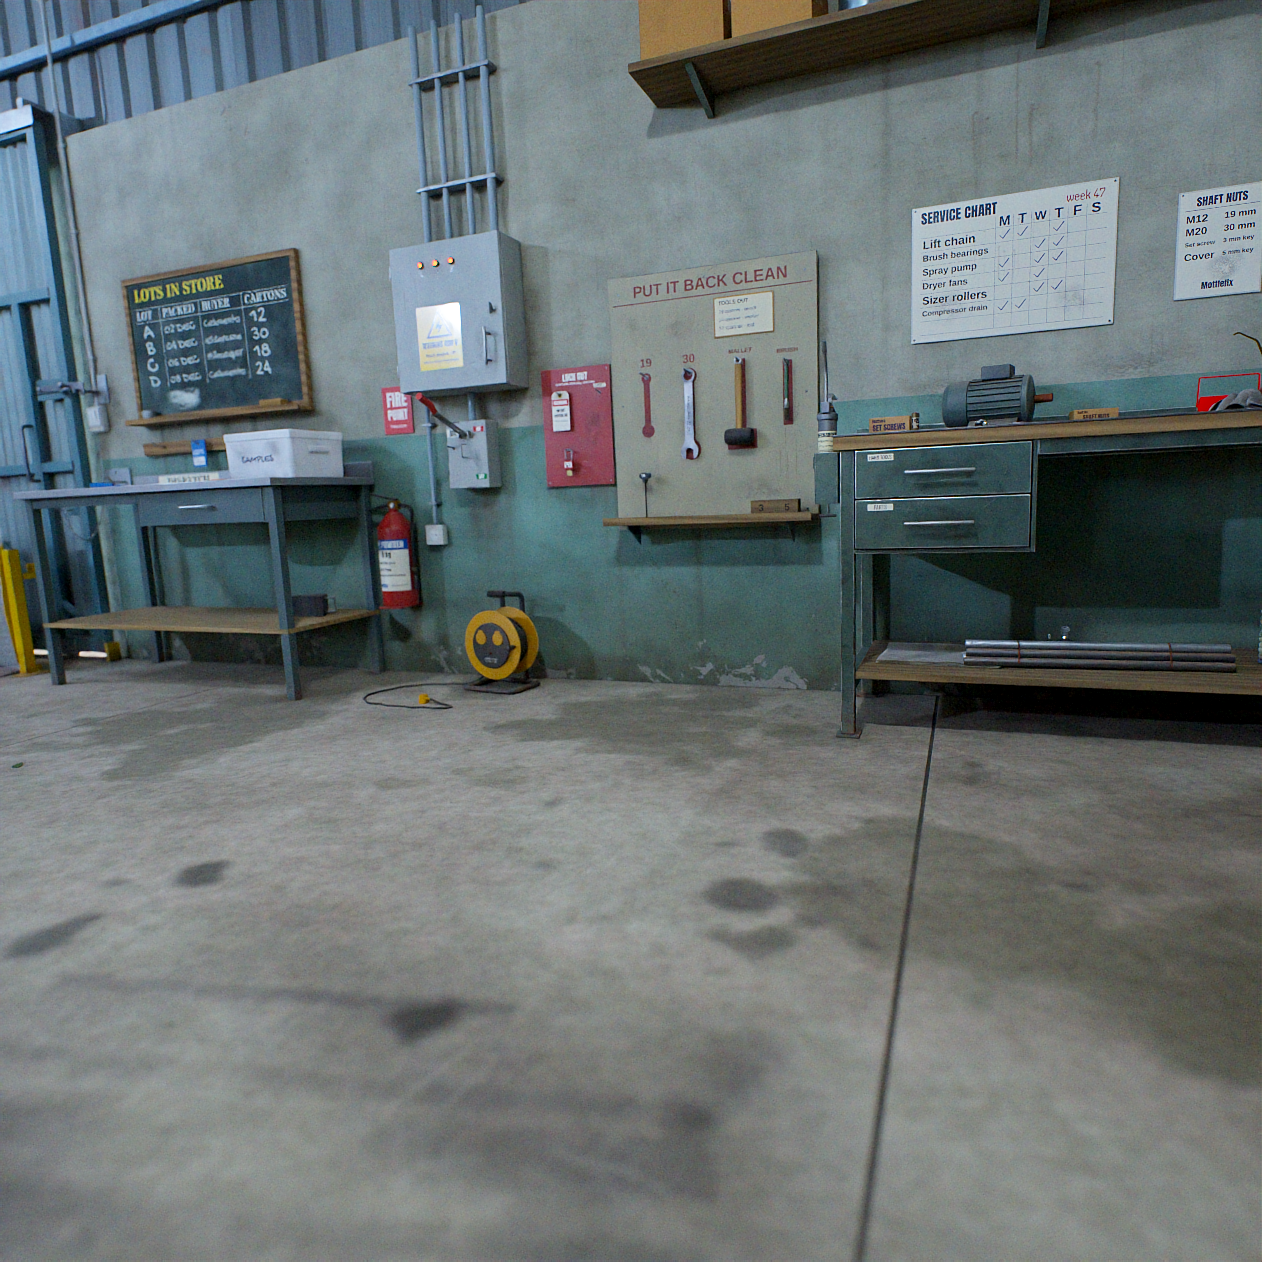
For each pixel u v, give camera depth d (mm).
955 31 2588
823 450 2620
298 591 3991
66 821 2110
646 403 3170
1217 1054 1092
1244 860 1629
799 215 2903
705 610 3256
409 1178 947
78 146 4058
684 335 3076
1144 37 2474
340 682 3641
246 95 3658
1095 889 1540
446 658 3739
